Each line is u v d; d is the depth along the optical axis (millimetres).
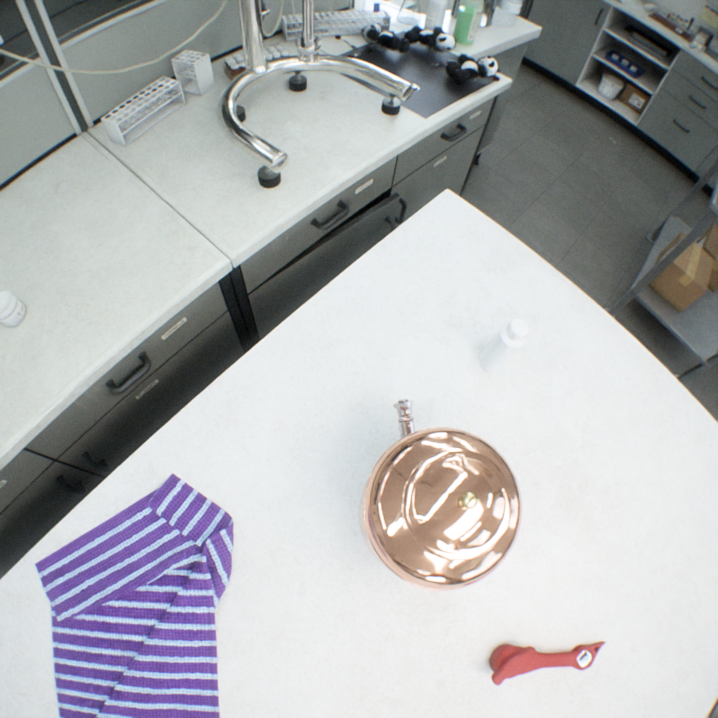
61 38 786
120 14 849
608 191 2246
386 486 517
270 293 1136
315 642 608
